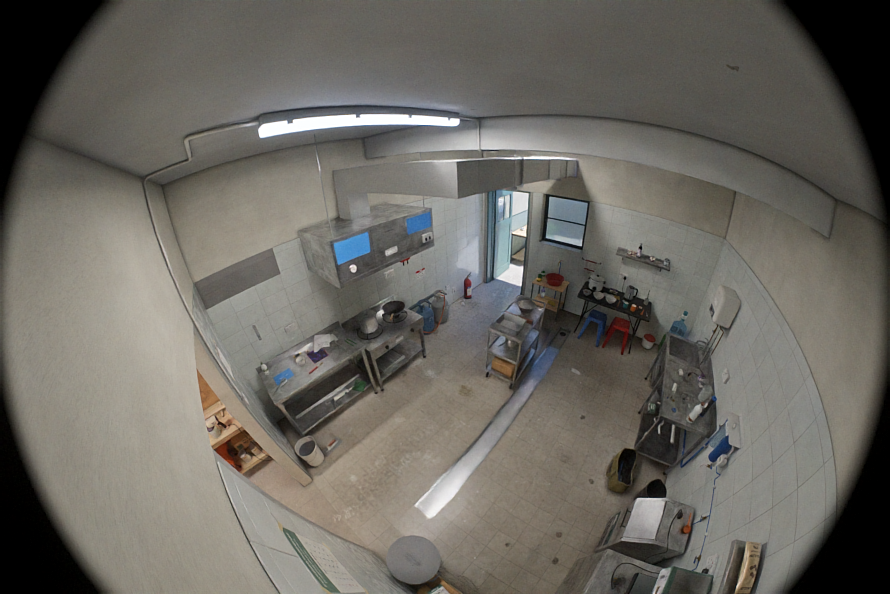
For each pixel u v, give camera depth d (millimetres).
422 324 3577
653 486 1710
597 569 887
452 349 4047
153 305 624
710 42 143
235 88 404
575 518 1785
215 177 1657
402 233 2631
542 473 2270
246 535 373
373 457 2544
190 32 123
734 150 731
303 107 821
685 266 2931
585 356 3677
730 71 183
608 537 1364
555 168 2838
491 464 2433
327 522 1858
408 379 3554
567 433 2636
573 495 1996
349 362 3504
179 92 268
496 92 931
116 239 392
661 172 2673
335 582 536
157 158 607
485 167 1764
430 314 4210
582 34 313
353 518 1929
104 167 289
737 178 789
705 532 725
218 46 200
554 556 1506
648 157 1144
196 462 415
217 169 1644
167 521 167
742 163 725
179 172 1163
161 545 112
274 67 381
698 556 610
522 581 1354
